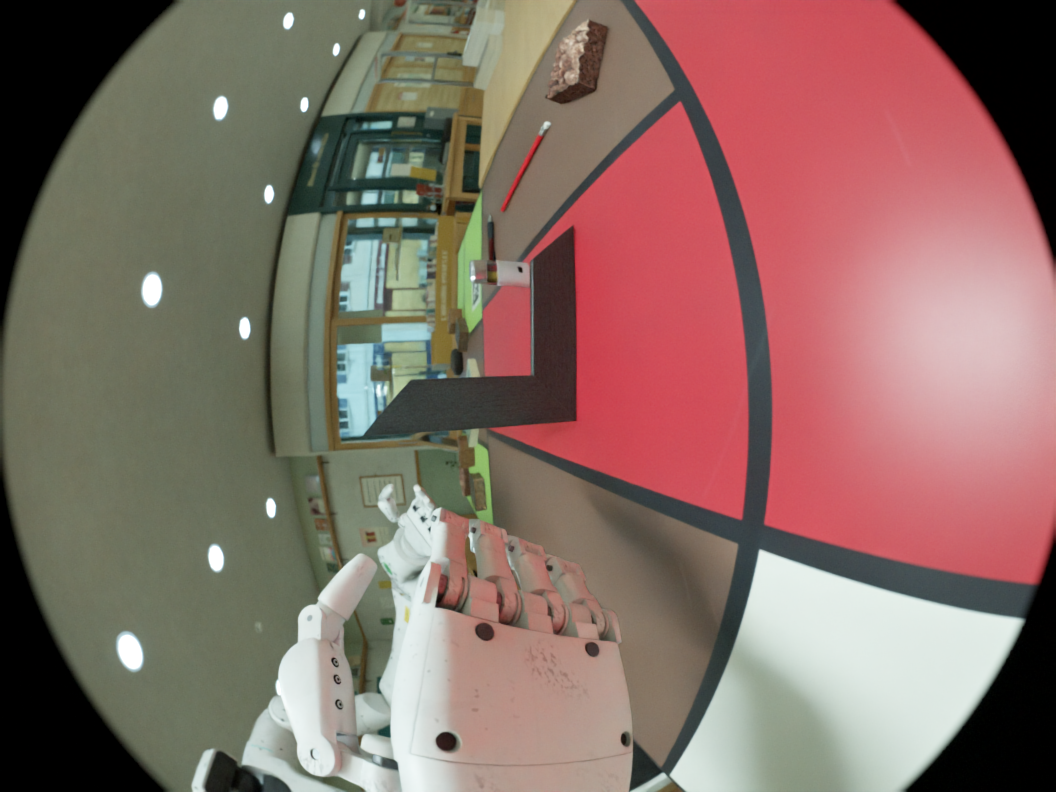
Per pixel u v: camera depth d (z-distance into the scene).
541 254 0.245
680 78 0.109
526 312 0.378
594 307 0.236
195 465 1.407
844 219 0.063
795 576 0.089
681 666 0.142
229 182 1.409
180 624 0.716
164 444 1.067
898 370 0.055
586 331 0.250
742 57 0.067
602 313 0.226
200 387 1.548
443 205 1.893
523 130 0.354
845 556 0.069
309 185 2.761
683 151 0.128
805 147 0.066
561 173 0.264
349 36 2.184
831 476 0.081
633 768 0.238
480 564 0.115
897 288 0.051
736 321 0.122
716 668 0.116
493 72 0.597
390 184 3.183
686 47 0.093
